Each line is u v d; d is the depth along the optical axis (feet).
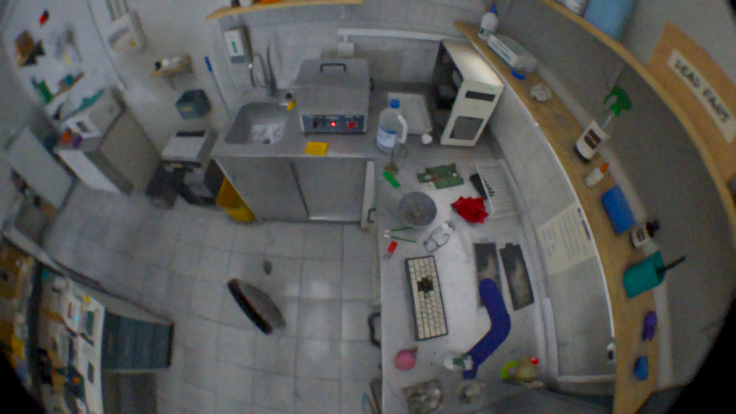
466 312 2.090
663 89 0.427
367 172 3.871
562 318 1.558
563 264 1.829
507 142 3.287
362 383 3.361
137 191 6.108
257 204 5.016
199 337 3.631
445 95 4.119
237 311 4.256
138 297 3.852
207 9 3.184
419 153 3.618
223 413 2.396
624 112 1.153
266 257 5.225
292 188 4.422
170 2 2.877
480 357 1.692
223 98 4.402
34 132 3.556
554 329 1.596
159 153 6.407
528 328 1.819
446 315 2.092
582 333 1.165
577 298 1.450
